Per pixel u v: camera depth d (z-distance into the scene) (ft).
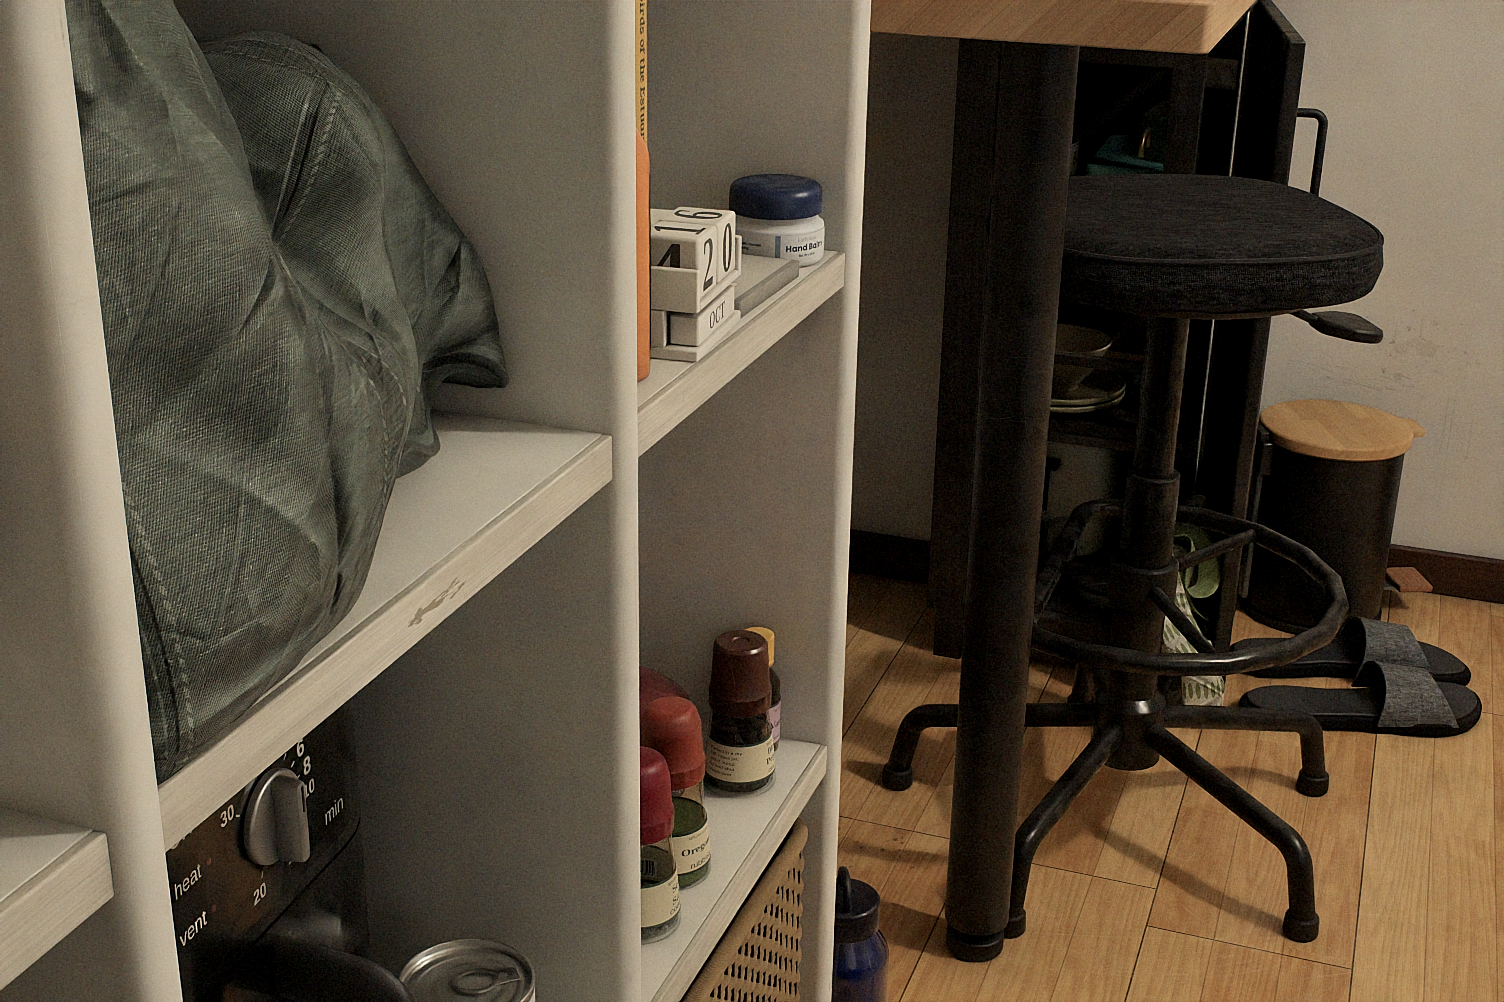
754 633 4.012
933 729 7.081
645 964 3.488
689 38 3.783
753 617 4.210
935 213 7.735
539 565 2.925
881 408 8.126
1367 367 8.094
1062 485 7.763
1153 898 6.062
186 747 1.849
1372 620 7.574
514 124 2.673
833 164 3.771
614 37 2.580
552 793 3.075
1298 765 6.874
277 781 2.603
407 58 2.695
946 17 4.168
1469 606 8.184
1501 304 7.814
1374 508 7.675
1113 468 7.924
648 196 2.924
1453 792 6.713
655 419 2.953
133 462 1.805
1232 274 5.208
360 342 2.128
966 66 6.767
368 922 3.320
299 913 2.771
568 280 2.731
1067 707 6.366
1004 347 4.982
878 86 7.630
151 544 1.799
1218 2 4.051
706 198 3.893
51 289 1.570
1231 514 7.040
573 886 3.129
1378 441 7.610
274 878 2.684
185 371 1.847
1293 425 7.774
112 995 1.843
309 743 2.734
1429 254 7.843
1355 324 5.836
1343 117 7.770
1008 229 4.869
